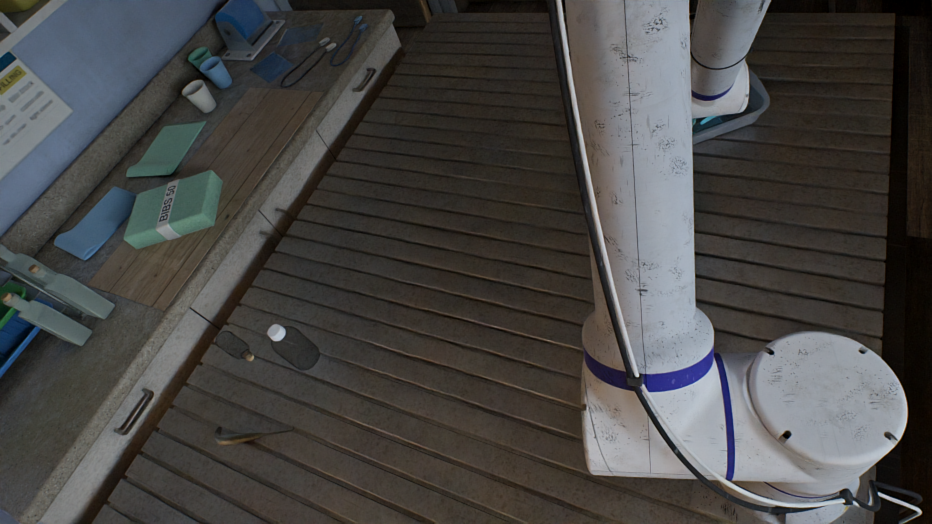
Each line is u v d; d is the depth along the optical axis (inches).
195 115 67.07
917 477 57.54
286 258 54.12
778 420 24.08
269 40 73.08
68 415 45.25
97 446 45.76
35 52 56.70
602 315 25.66
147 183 61.43
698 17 29.05
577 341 41.27
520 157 53.74
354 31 68.66
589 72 21.04
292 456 41.90
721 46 29.67
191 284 50.52
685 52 20.61
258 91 66.26
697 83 35.47
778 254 41.08
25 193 58.08
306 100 62.47
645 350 24.38
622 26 19.63
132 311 50.32
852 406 23.64
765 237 42.14
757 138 47.68
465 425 39.80
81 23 60.05
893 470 31.74
